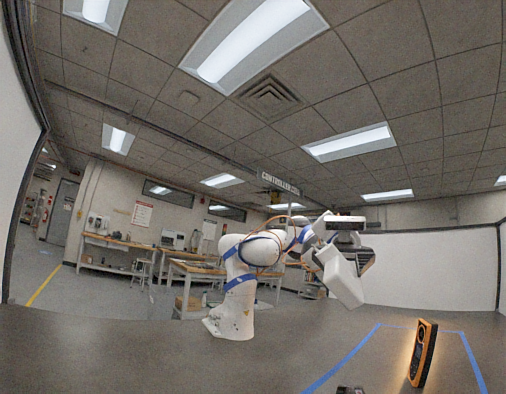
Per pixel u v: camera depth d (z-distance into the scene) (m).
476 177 2.216
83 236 3.002
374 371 0.368
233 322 0.604
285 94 1.791
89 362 0.256
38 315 0.311
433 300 0.887
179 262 2.559
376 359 0.433
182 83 1.740
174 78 1.673
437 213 3.364
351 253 0.361
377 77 1.310
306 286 4.972
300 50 1.257
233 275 0.668
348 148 2.573
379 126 1.994
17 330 0.208
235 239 0.721
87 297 2.089
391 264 1.189
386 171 2.847
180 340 0.502
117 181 4.187
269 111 2.057
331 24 0.995
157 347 0.425
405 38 0.897
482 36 0.563
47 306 1.362
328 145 2.554
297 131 2.320
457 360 0.294
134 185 4.470
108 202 3.993
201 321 0.698
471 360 0.262
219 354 0.465
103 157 3.897
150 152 3.459
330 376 0.373
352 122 1.950
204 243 5.604
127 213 4.267
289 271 6.015
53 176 4.566
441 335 0.494
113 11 0.949
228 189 5.157
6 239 0.299
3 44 0.107
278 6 0.949
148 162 3.981
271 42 1.283
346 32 1.018
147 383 0.268
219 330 0.612
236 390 0.311
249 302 0.642
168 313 2.044
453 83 1.040
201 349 0.475
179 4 0.944
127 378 0.261
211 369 0.381
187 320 0.678
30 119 0.302
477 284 0.700
